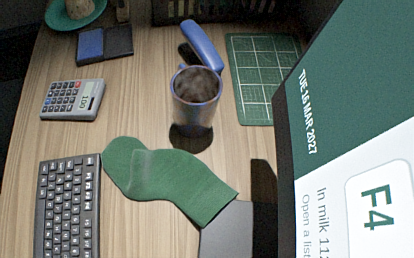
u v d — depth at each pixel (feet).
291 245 0.546
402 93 0.251
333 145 0.398
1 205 1.145
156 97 1.161
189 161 1.050
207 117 0.907
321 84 0.433
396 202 0.261
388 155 0.276
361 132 0.327
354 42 0.333
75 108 1.135
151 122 1.136
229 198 0.960
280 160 0.639
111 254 1.040
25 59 4.431
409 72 0.240
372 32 0.294
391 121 0.270
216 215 0.978
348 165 0.357
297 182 0.533
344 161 0.367
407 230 0.243
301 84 0.515
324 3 1.006
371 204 0.304
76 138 1.164
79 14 1.292
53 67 1.282
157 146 1.109
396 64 0.258
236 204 0.980
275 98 0.678
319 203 0.439
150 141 1.117
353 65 0.339
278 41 1.154
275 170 1.034
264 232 0.945
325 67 0.417
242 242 0.946
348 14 0.342
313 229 0.454
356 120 0.337
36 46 1.338
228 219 0.970
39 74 1.284
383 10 0.271
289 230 0.564
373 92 0.300
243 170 1.048
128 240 1.044
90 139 1.154
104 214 1.075
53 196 1.047
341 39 0.365
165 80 1.176
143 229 1.045
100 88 1.138
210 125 1.024
